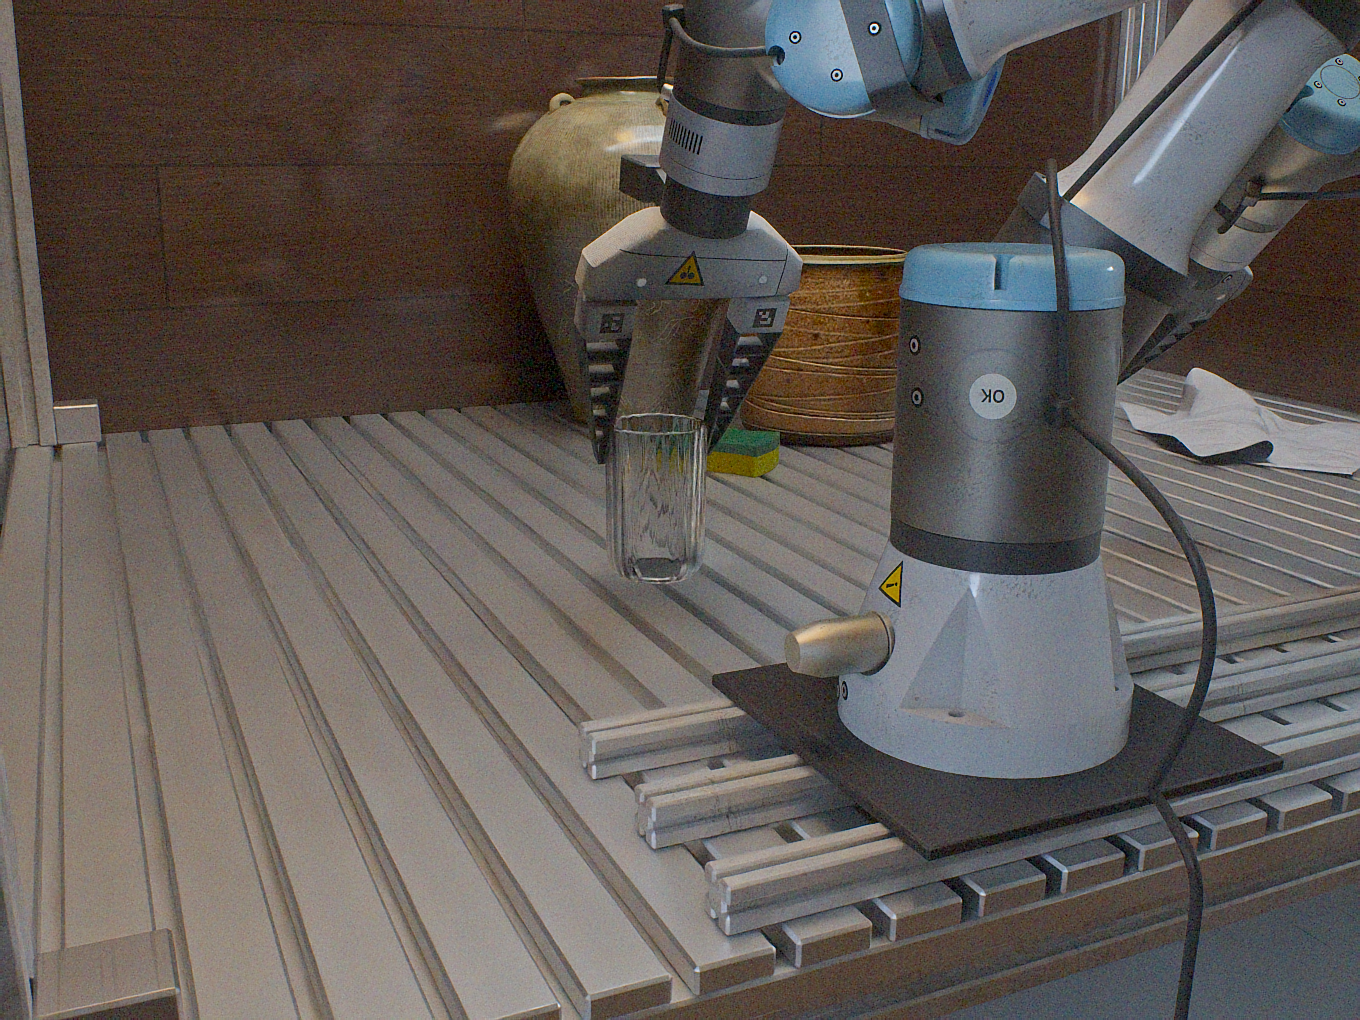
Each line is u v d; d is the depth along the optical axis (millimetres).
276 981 439
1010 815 501
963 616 535
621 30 1401
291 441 1256
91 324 1255
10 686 677
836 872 480
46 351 1210
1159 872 537
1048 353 505
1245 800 580
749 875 469
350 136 1312
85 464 1158
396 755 606
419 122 1337
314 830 538
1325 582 864
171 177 1253
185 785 574
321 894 491
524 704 664
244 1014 421
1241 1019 1195
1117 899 530
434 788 601
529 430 1344
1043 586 529
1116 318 519
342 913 479
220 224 1282
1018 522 522
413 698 669
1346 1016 1197
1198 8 585
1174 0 1630
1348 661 678
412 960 472
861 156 1557
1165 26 1648
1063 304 495
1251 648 743
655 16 1412
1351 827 585
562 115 1232
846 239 1575
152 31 1215
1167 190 596
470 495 1065
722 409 854
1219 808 561
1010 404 511
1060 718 527
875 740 556
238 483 1096
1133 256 594
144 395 1291
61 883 497
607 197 1193
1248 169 767
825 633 544
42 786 584
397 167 1339
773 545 936
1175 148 589
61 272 1233
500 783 580
